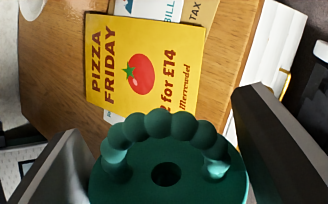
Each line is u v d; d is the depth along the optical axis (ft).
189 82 1.007
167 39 1.013
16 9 1.807
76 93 1.521
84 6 1.278
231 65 0.907
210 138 0.187
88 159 0.249
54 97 1.701
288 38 1.820
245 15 0.826
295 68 2.958
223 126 1.033
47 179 0.175
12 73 2.029
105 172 0.236
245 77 1.164
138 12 1.068
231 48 0.890
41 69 1.721
